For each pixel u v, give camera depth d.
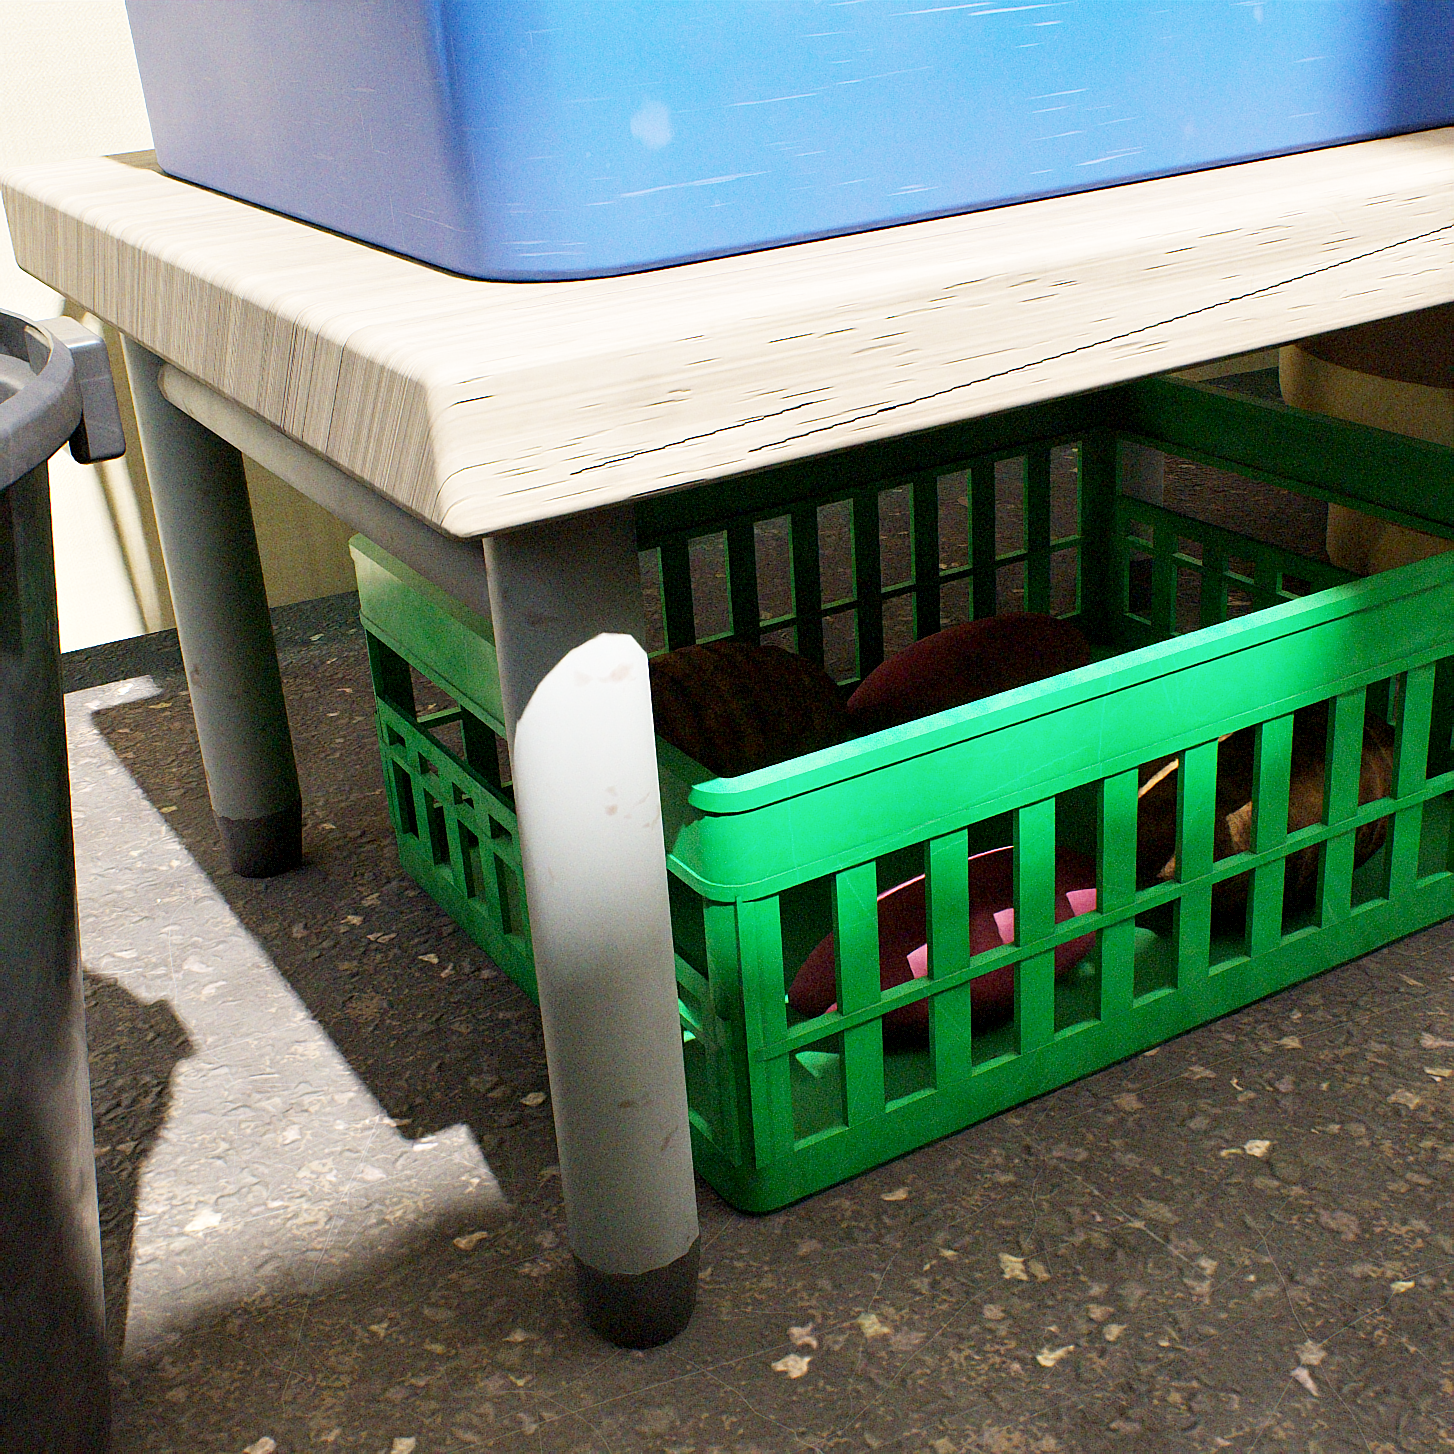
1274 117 0.546
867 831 0.572
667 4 0.443
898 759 0.568
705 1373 0.546
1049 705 0.592
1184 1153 0.620
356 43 0.490
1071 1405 0.525
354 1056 0.706
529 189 0.451
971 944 0.658
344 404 0.446
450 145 0.458
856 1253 0.588
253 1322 0.578
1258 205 0.493
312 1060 0.705
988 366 0.463
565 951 0.499
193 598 0.782
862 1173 0.620
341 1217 0.621
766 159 0.469
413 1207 0.623
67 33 0.926
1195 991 0.673
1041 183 0.513
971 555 0.947
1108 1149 0.625
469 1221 0.615
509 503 0.411
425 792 0.777
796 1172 0.603
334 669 1.056
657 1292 0.545
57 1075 0.459
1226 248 0.489
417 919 0.795
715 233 0.469
